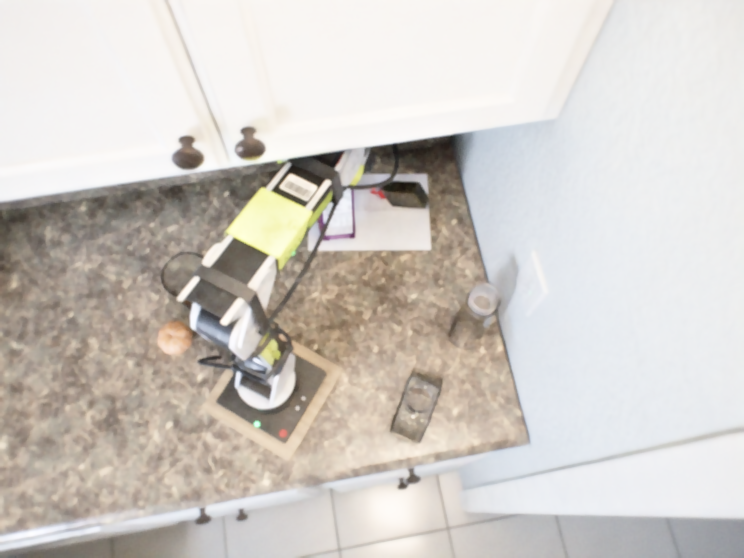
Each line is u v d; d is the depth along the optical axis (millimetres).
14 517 1006
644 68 530
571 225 739
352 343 1117
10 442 1048
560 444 910
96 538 1670
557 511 978
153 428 1059
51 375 1090
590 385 762
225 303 640
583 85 648
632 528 1859
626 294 629
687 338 532
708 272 488
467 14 516
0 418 1062
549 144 765
